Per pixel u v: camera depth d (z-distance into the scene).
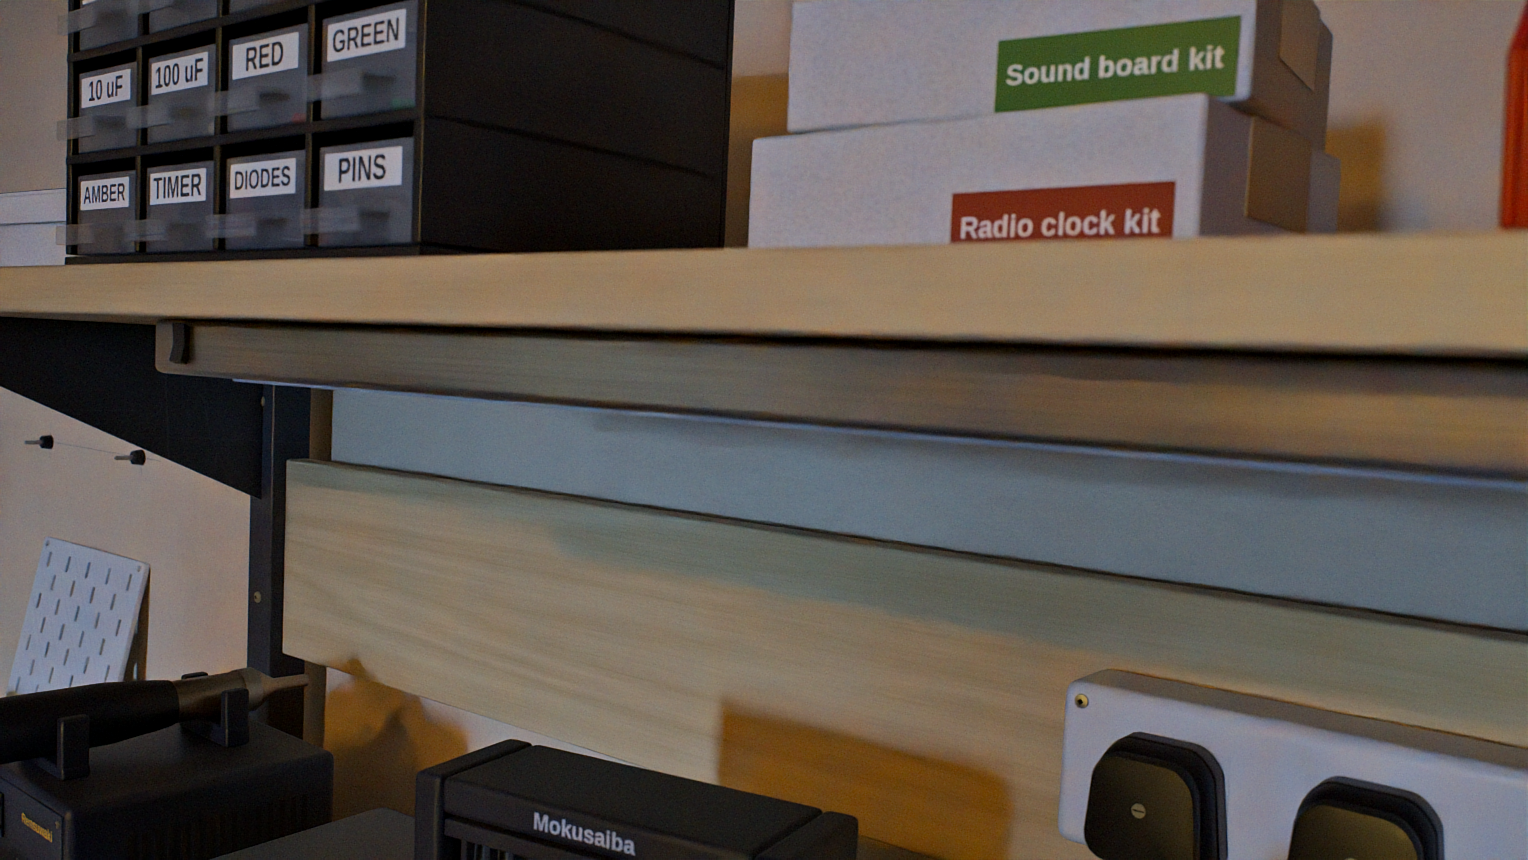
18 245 0.734
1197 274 0.238
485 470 0.844
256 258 0.464
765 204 0.411
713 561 0.670
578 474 0.790
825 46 0.393
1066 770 0.509
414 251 0.407
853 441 0.663
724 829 0.439
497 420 0.835
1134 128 0.331
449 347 0.405
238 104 0.484
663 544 0.692
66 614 1.188
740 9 0.702
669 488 0.743
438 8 0.404
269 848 0.642
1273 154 0.355
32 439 1.269
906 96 0.378
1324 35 0.394
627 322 0.329
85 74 0.556
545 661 0.753
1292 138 0.365
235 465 0.903
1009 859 0.568
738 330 0.307
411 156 0.474
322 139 0.445
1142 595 0.527
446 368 0.406
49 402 0.803
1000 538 0.612
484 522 0.784
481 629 0.788
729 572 0.664
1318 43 0.388
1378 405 0.238
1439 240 0.213
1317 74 0.390
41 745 0.689
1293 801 0.455
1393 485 0.504
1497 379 0.226
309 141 0.442
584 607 0.731
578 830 0.450
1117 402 0.269
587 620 0.730
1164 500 0.562
